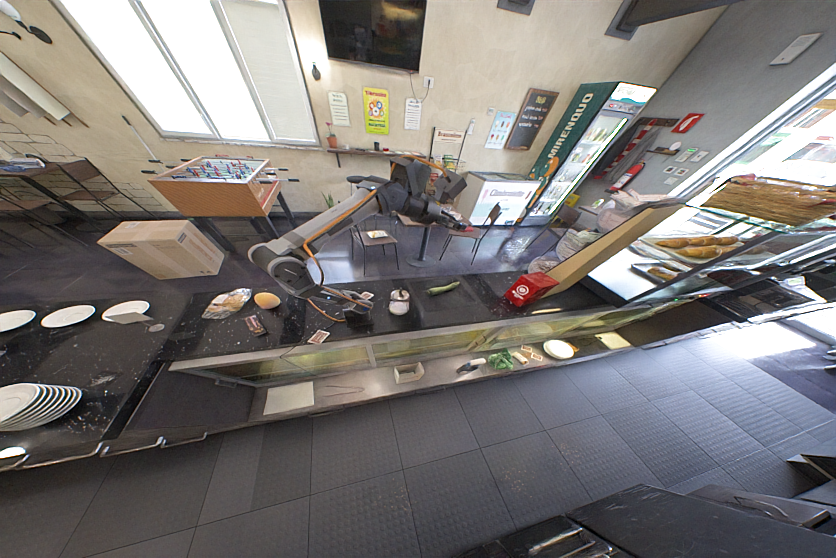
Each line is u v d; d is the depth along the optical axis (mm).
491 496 1029
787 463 1251
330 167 2748
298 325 668
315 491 989
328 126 2313
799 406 1541
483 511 987
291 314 699
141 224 1771
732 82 2174
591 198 3627
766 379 1699
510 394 1423
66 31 1576
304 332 650
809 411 1518
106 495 923
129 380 503
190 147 2305
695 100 2413
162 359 549
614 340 1320
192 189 1728
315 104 2187
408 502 988
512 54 2133
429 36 1927
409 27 1806
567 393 1463
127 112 1992
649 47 2283
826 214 487
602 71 2392
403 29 1811
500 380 1493
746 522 683
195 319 651
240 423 827
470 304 813
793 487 1163
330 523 918
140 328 611
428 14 1817
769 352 1931
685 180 2598
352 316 644
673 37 2248
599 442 1249
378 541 891
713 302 972
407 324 710
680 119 2542
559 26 2023
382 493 1003
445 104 2390
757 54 2023
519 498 1032
